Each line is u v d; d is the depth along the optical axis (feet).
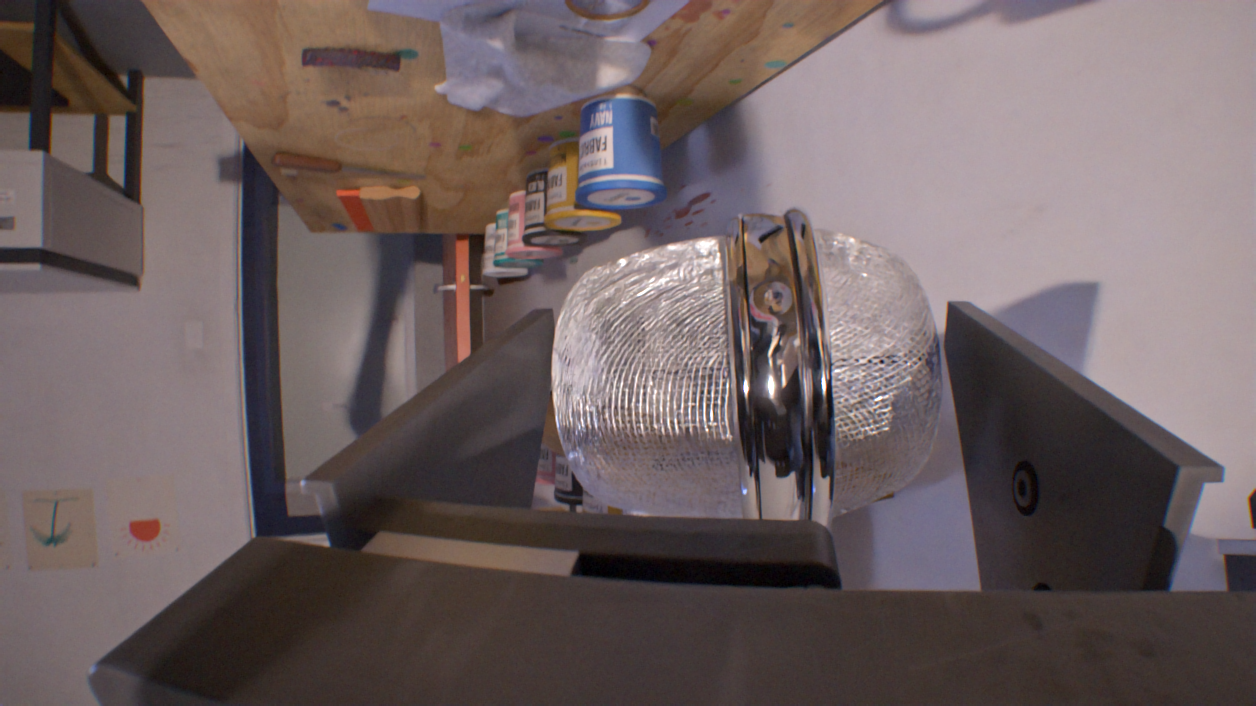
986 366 0.311
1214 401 0.858
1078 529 0.212
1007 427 0.282
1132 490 0.179
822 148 1.812
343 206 3.598
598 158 2.115
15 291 6.304
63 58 5.334
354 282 12.350
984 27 1.230
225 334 7.507
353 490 0.209
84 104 6.435
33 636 6.652
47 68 4.848
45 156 4.846
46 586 6.720
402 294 12.626
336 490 0.200
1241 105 0.798
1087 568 0.203
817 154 1.837
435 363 12.745
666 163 2.887
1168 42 0.886
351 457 0.217
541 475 3.528
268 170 2.741
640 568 0.180
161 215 7.208
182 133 7.266
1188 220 0.884
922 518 1.482
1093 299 1.051
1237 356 0.825
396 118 2.228
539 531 0.195
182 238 7.314
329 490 0.199
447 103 2.119
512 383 0.364
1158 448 0.168
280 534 11.612
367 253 12.433
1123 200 0.985
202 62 1.620
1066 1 1.047
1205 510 0.869
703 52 1.777
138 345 7.140
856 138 1.665
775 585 0.171
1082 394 0.214
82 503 6.890
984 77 1.245
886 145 1.556
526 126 2.413
